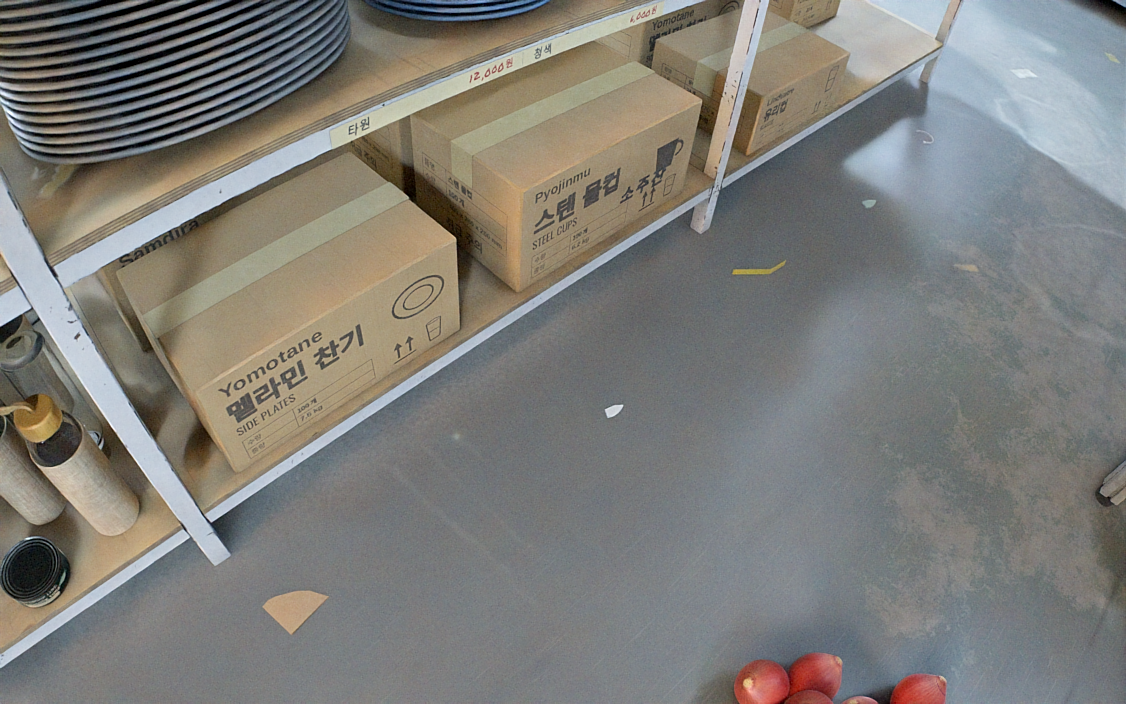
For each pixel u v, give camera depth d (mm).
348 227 945
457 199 1119
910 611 990
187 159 613
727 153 1322
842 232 1506
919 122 1839
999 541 1066
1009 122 1911
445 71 729
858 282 1413
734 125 1272
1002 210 1623
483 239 1124
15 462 751
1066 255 1540
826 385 1244
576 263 1186
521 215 1015
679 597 995
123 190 584
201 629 914
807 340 1306
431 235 944
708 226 1467
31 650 863
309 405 935
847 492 1112
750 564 1030
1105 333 1386
